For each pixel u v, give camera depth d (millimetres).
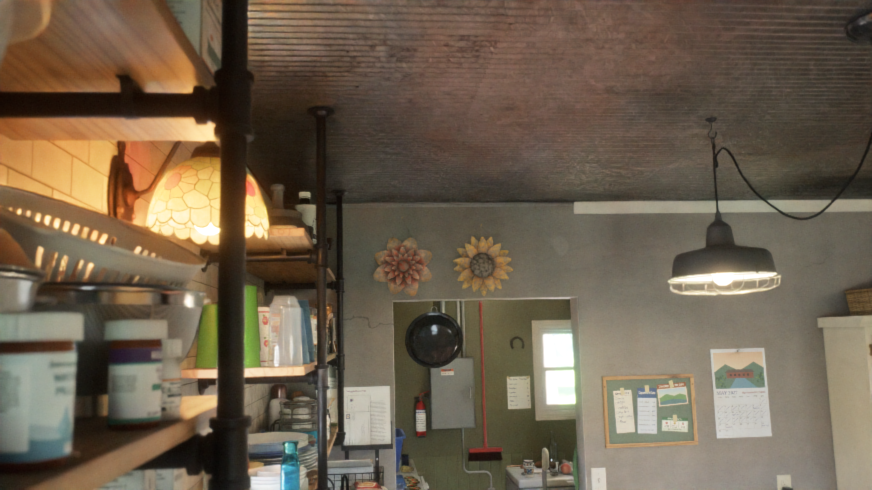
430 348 3374
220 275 683
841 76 1815
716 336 3453
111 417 544
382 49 1578
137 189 1377
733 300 3484
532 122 2153
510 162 2655
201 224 1145
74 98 689
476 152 2488
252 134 709
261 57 1612
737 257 1957
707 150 2537
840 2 1404
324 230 1936
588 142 2396
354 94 1879
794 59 1697
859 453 3247
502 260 3385
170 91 726
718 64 1714
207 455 651
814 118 2174
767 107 2057
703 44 1588
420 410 5546
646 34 1531
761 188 3275
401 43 1550
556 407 5807
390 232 3375
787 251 3540
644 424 3355
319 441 1864
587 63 1685
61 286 610
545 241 3437
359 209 3375
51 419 384
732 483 3370
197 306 725
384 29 1480
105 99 691
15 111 686
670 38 1543
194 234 1336
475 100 1943
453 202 3420
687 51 1637
